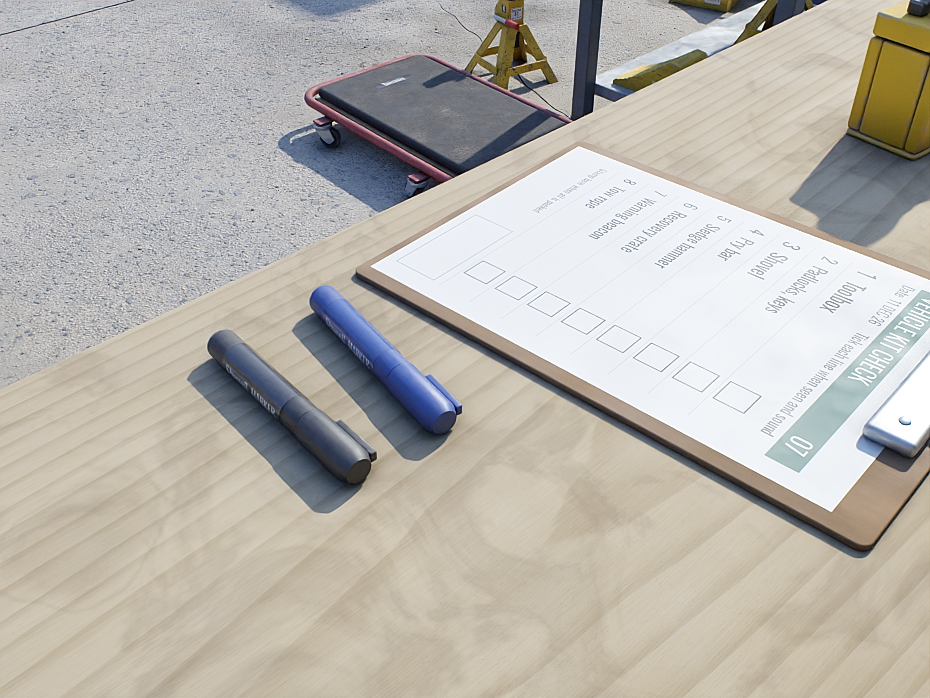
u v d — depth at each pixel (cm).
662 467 48.7
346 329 54.8
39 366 180.4
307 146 246.7
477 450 49.6
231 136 250.5
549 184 69.4
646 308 58.2
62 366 54.6
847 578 43.6
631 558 44.4
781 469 48.1
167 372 54.2
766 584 43.3
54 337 187.0
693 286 59.9
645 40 299.8
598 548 44.8
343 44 296.7
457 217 66.0
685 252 62.8
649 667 40.1
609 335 56.2
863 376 53.5
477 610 42.2
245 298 59.5
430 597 42.7
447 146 225.1
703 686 39.5
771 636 41.3
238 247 211.2
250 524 45.8
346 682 39.5
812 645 41.0
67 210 222.4
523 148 74.5
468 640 41.0
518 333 56.3
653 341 55.7
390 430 50.7
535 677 39.7
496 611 42.1
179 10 316.9
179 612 42.1
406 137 229.0
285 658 40.3
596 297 59.0
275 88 272.7
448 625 41.6
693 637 41.2
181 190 229.6
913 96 70.9
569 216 66.1
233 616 41.9
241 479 48.0
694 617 42.0
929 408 50.2
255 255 208.8
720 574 43.7
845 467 48.2
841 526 45.4
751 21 263.3
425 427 49.9
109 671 39.9
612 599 42.6
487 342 55.7
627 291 59.5
